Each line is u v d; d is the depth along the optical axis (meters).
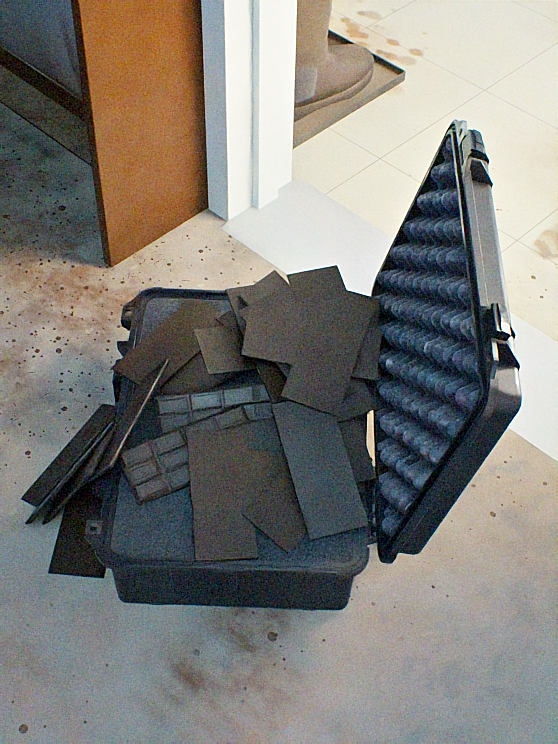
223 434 1.436
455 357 1.221
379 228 1.942
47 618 1.442
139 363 1.551
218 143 1.842
